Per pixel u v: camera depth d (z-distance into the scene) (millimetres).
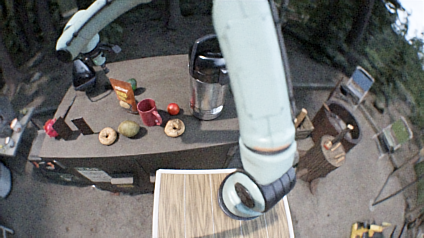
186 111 709
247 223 385
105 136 559
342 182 1353
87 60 348
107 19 191
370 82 1997
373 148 1724
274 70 177
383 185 1180
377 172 1374
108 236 865
